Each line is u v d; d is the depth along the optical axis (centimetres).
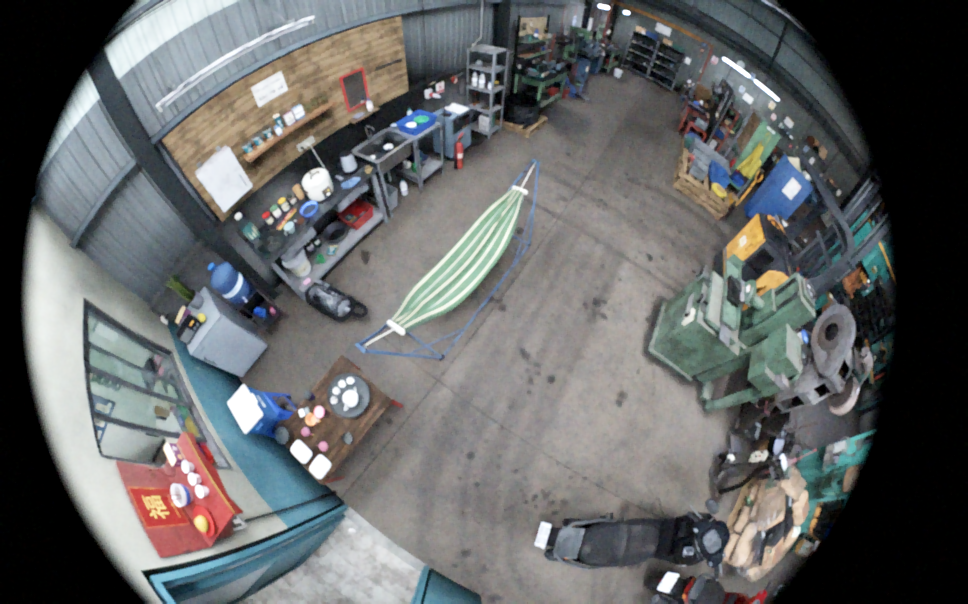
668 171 408.1
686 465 197.5
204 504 62.2
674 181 391.6
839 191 315.9
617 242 322.6
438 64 303.6
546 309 281.1
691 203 370.5
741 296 164.9
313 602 136.6
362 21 173.4
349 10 161.2
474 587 159.0
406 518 191.7
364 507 194.5
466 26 281.4
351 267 304.8
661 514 177.0
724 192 325.3
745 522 127.5
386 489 203.6
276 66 147.3
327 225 315.4
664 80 674.1
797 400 144.0
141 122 82.0
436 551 177.3
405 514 193.5
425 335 269.2
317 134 229.0
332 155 261.1
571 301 285.1
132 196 105.0
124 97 51.7
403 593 153.9
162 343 142.2
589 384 245.2
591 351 260.1
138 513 32.2
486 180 368.6
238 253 214.4
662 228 337.9
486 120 395.5
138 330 116.9
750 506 140.2
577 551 115.8
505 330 271.3
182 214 144.4
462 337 268.3
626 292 290.0
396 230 328.0
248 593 76.0
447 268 264.1
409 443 223.4
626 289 291.8
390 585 157.5
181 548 38.7
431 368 254.7
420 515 193.5
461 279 260.4
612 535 119.0
